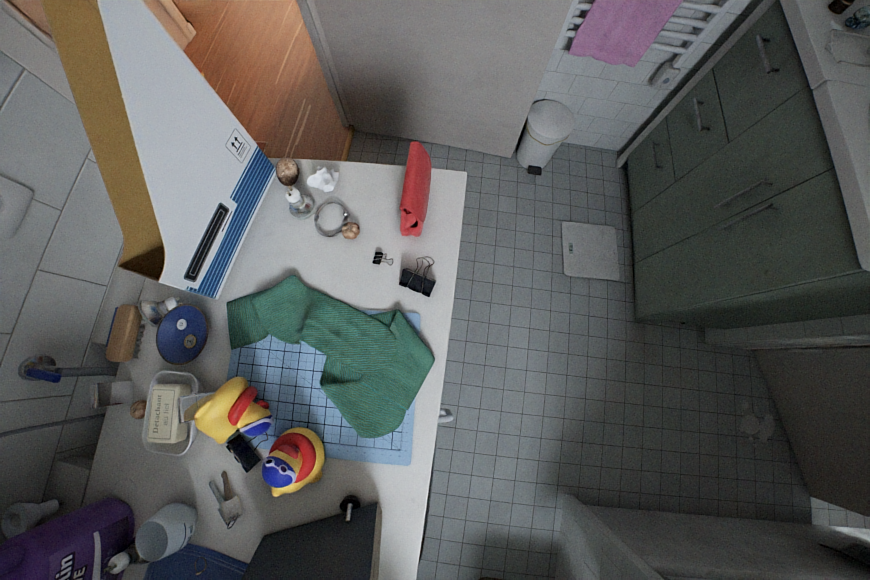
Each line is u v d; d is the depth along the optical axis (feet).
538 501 3.736
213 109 1.074
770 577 2.222
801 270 1.947
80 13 0.753
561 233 4.555
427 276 1.416
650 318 3.826
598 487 3.733
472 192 4.768
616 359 4.098
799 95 2.013
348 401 1.262
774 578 2.218
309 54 5.672
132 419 1.320
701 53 3.055
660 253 3.549
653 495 3.667
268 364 1.344
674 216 3.350
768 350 3.783
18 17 0.969
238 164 1.295
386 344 1.321
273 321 1.353
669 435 3.828
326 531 1.094
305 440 1.143
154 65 0.821
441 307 1.381
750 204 2.393
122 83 0.758
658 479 3.709
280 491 1.080
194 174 1.091
